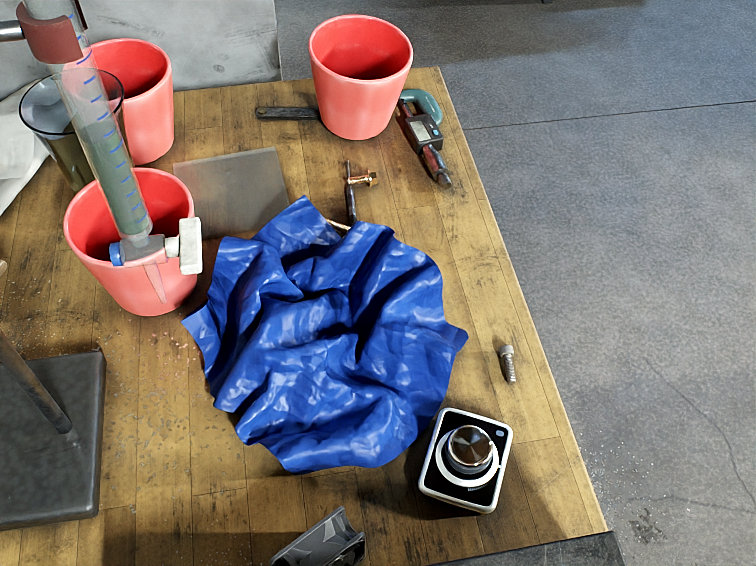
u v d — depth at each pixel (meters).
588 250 1.828
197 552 0.506
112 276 0.557
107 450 0.552
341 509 0.468
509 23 2.439
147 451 0.552
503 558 0.430
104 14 0.780
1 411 0.548
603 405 1.560
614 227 1.877
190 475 0.541
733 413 1.552
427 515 0.526
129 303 0.602
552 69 2.286
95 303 0.636
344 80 0.682
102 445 0.554
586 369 1.615
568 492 0.538
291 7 2.476
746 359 1.637
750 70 2.309
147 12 0.787
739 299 1.741
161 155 0.748
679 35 2.420
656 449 1.499
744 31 2.446
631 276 1.779
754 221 1.900
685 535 1.388
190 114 0.793
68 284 0.648
